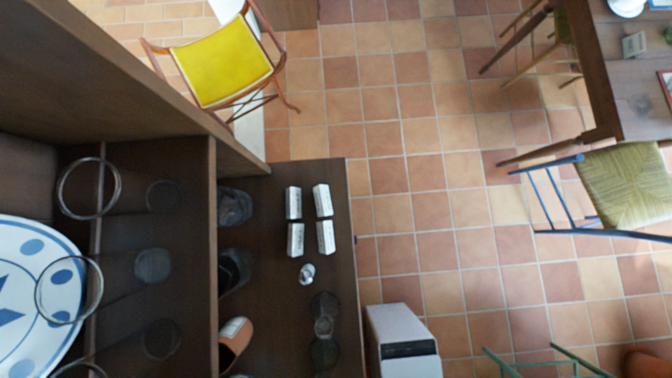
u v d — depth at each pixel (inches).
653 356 56.54
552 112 66.06
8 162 11.51
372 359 50.55
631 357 56.11
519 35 52.56
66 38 6.37
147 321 12.52
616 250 60.71
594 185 45.13
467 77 67.48
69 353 12.27
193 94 43.93
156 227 13.22
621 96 35.18
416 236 61.06
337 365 25.13
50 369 10.97
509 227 61.46
